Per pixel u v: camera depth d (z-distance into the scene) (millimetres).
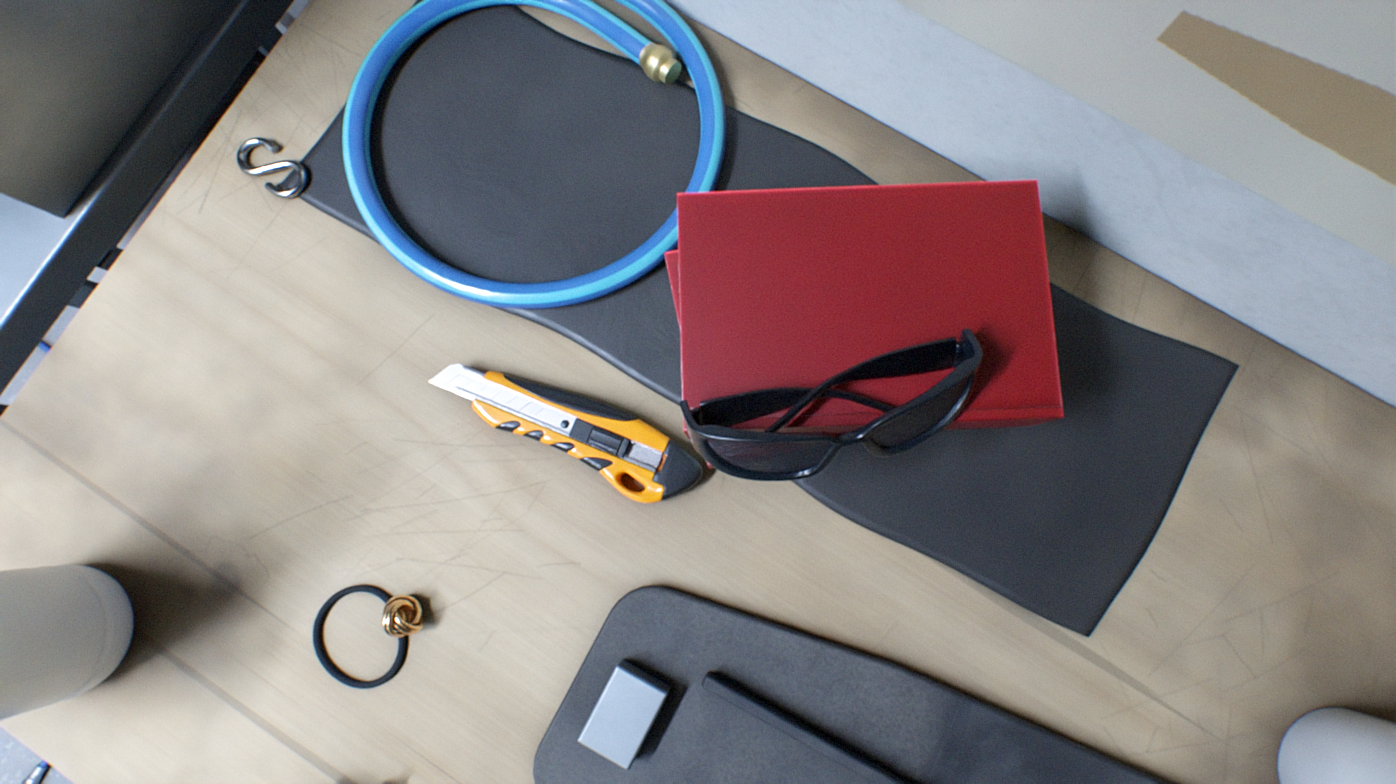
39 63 452
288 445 488
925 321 389
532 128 512
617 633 451
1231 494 461
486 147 512
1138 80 345
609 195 503
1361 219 344
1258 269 426
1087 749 434
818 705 441
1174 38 314
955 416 376
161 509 485
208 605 474
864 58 458
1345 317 421
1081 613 452
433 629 467
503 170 509
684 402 368
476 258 500
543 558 471
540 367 489
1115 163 414
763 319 392
